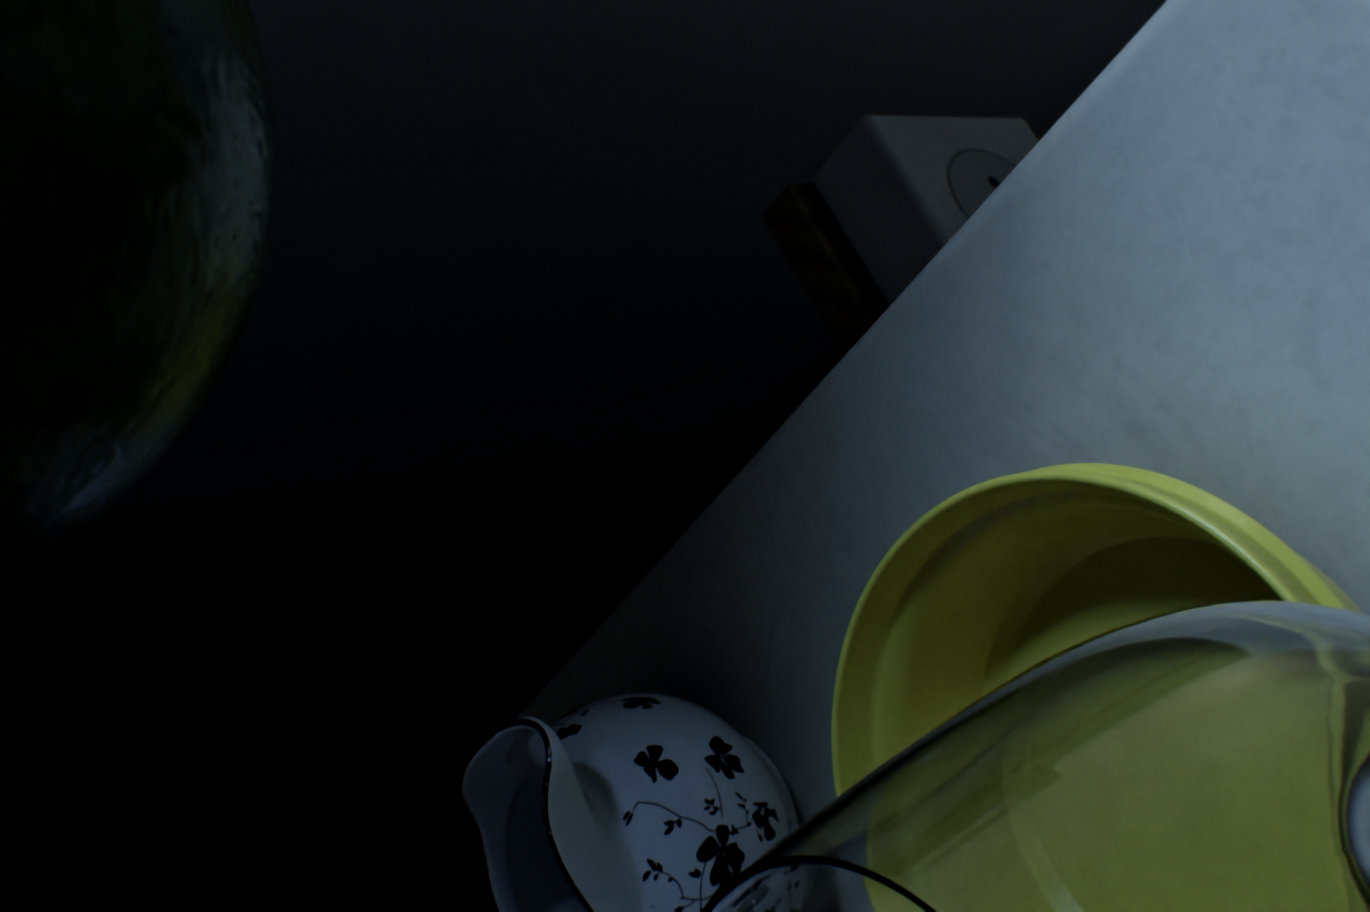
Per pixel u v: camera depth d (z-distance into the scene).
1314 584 0.346
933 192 0.588
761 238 0.927
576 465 1.095
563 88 0.738
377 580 0.968
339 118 0.688
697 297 0.949
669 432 1.080
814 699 0.505
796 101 0.831
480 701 0.957
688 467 1.146
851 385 0.481
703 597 0.534
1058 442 0.434
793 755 0.514
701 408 1.072
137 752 0.841
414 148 0.725
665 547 1.094
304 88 0.664
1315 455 0.386
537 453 1.018
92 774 0.824
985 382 0.448
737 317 0.991
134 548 0.903
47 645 0.849
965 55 0.868
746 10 0.753
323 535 0.967
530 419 0.978
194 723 0.864
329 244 0.754
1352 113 0.372
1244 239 0.392
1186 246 0.403
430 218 0.772
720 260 0.926
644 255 0.885
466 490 1.038
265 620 0.917
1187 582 0.402
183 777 0.845
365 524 0.986
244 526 0.944
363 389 0.867
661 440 1.147
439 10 0.663
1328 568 0.387
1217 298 0.399
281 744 0.882
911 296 0.463
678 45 0.751
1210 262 0.399
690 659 0.542
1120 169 0.413
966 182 0.602
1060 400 0.432
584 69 0.734
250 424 0.846
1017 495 0.390
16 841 0.789
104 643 0.864
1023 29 0.874
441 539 1.007
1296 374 0.387
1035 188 0.430
